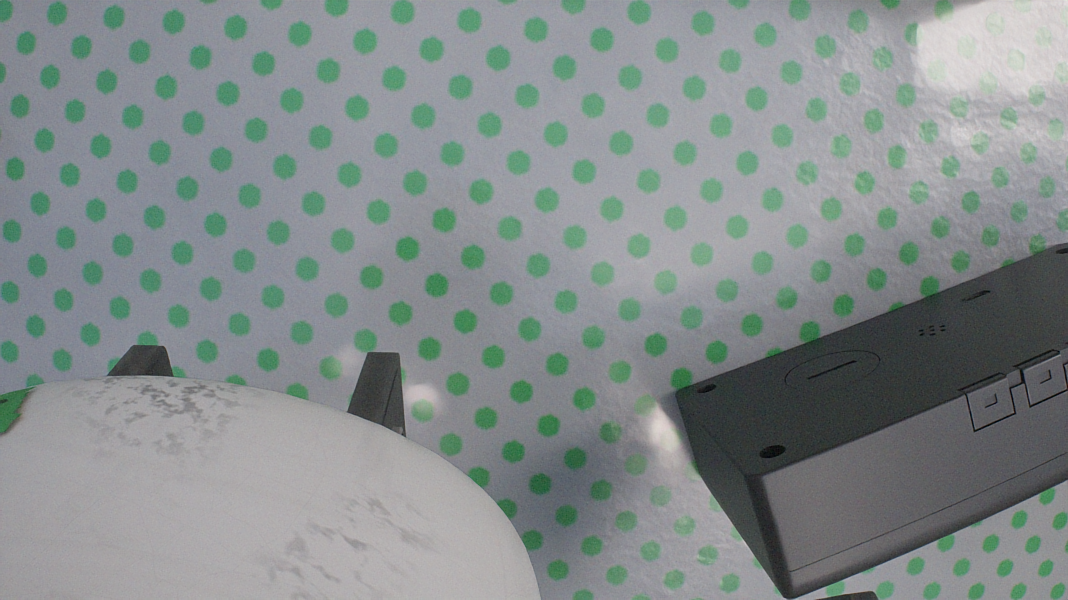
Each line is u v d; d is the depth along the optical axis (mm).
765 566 151
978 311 181
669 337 206
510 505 211
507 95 195
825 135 200
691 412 187
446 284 201
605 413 208
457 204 198
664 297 204
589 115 196
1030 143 204
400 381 94
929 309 196
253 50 189
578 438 209
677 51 195
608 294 204
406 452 63
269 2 188
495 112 195
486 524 63
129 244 195
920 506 142
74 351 198
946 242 206
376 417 81
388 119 194
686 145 199
